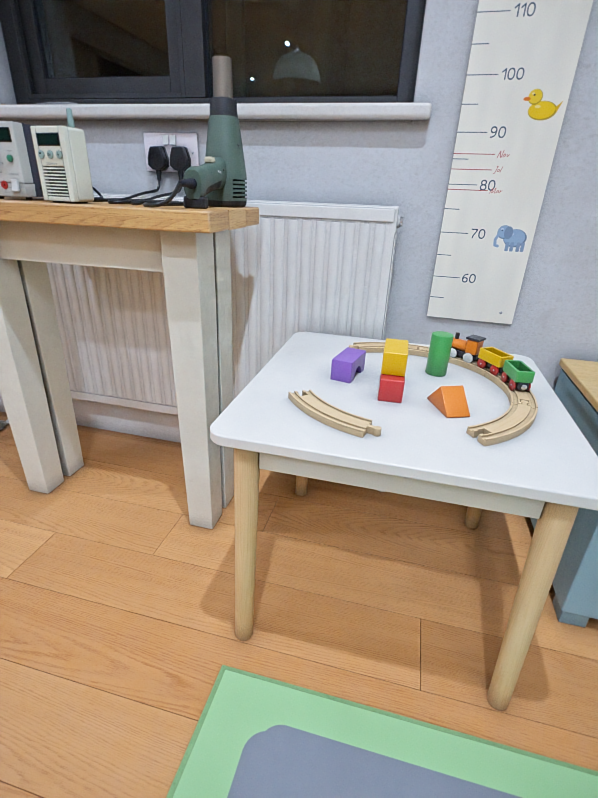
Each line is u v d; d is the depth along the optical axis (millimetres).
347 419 653
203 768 646
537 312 1056
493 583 984
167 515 1149
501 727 717
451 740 690
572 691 773
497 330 1095
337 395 757
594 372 975
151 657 803
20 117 1150
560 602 890
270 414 685
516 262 1015
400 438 632
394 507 1210
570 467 578
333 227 995
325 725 703
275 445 605
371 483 640
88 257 901
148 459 1380
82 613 879
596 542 800
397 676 787
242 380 1219
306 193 1076
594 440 844
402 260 1084
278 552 1045
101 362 1320
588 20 828
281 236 1032
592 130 892
